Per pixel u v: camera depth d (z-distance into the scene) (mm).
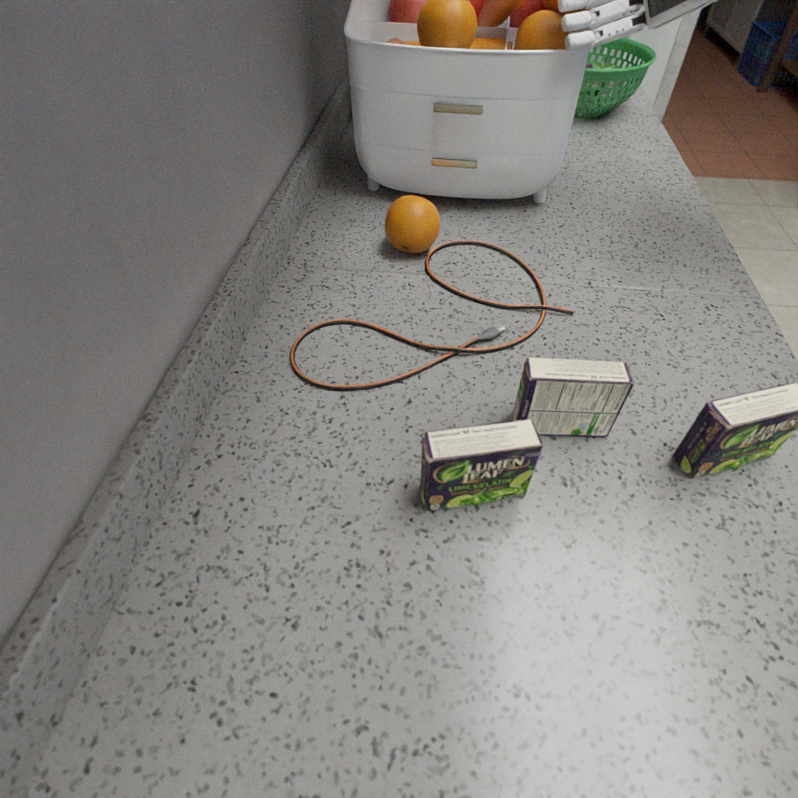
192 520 409
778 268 2081
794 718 319
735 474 440
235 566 383
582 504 420
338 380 513
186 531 402
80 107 317
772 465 446
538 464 446
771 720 318
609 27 559
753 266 2089
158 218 408
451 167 685
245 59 540
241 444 459
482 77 602
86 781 297
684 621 358
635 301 600
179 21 414
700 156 2789
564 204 754
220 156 503
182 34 420
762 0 3509
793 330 1823
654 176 816
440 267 645
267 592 371
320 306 592
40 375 303
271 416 481
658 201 761
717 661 341
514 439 373
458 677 334
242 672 335
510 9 613
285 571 381
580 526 406
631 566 385
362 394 500
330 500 421
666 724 317
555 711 321
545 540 398
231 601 366
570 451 455
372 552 391
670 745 310
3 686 276
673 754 307
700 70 3782
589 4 560
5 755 276
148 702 324
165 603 365
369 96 647
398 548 393
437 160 671
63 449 327
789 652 345
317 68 792
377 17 737
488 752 307
